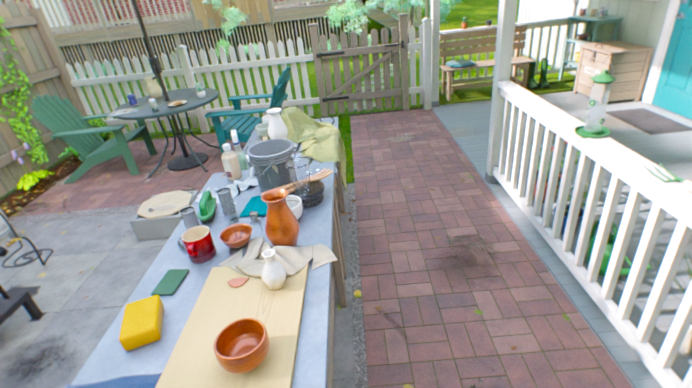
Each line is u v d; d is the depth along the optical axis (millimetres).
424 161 3681
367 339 1924
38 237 3152
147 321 956
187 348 904
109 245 2934
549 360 1723
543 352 1763
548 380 1641
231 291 1063
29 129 4286
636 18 4478
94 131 3772
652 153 3358
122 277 2568
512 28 2604
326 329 937
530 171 2446
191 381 825
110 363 913
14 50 4210
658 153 3347
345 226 2835
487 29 5158
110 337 985
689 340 1651
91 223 3268
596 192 1802
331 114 5272
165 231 2901
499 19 2631
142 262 2696
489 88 5652
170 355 916
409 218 2842
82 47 9275
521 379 1658
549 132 2173
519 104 2507
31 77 4352
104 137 4894
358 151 4059
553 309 1971
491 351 1792
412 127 4534
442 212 2870
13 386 1892
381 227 2776
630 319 1873
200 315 994
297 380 823
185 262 1236
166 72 4849
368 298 2171
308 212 1432
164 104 3798
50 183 4143
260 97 4326
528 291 2096
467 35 5190
